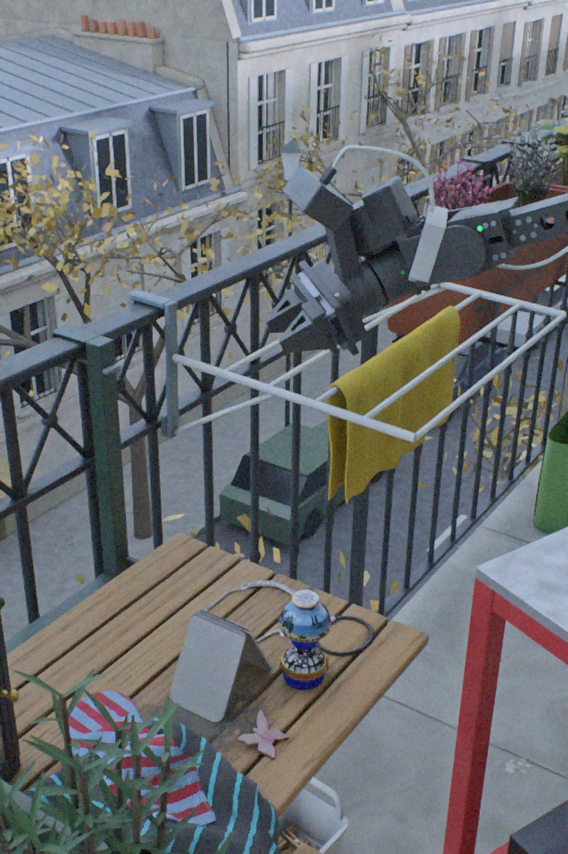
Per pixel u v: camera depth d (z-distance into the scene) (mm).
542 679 2160
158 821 437
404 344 1333
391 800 1868
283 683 1064
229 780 923
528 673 2176
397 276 1101
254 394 1520
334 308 1063
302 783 950
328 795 1876
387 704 2087
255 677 1072
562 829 1413
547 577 1202
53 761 968
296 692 1053
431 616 2342
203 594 1196
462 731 1328
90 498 1270
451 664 2198
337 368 1709
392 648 1116
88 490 1266
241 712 1036
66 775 472
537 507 2646
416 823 1823
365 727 2029
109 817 413
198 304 1345
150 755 448
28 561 1200
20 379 1089
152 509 1391
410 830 1809
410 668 2185
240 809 909
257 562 1656
